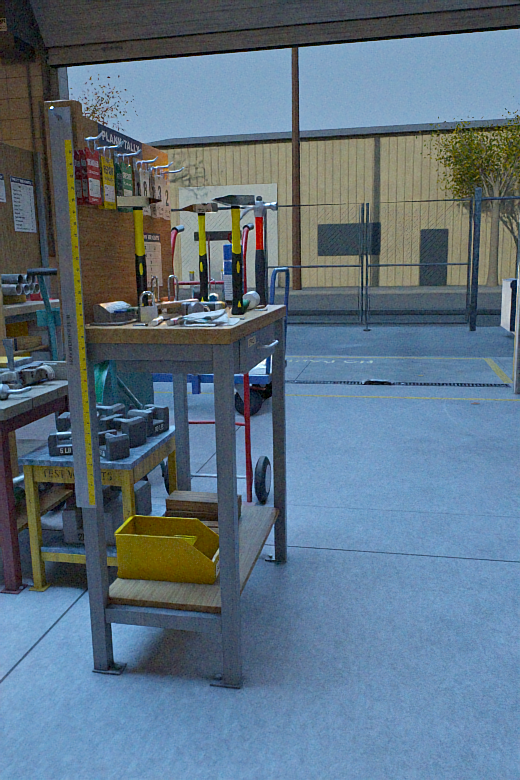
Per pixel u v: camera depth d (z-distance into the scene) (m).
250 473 2.846
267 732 1.485
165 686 1.654
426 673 1.685
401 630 1.882
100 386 2.694
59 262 1.491
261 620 1.949
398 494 2.966
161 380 4.521
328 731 1.485
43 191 5.528
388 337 8.872
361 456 3.548
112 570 2.285
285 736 1.472
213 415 4.562
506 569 2.236
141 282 1.785
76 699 1.611
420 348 7.733
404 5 4.609
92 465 1.568
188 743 1.456
